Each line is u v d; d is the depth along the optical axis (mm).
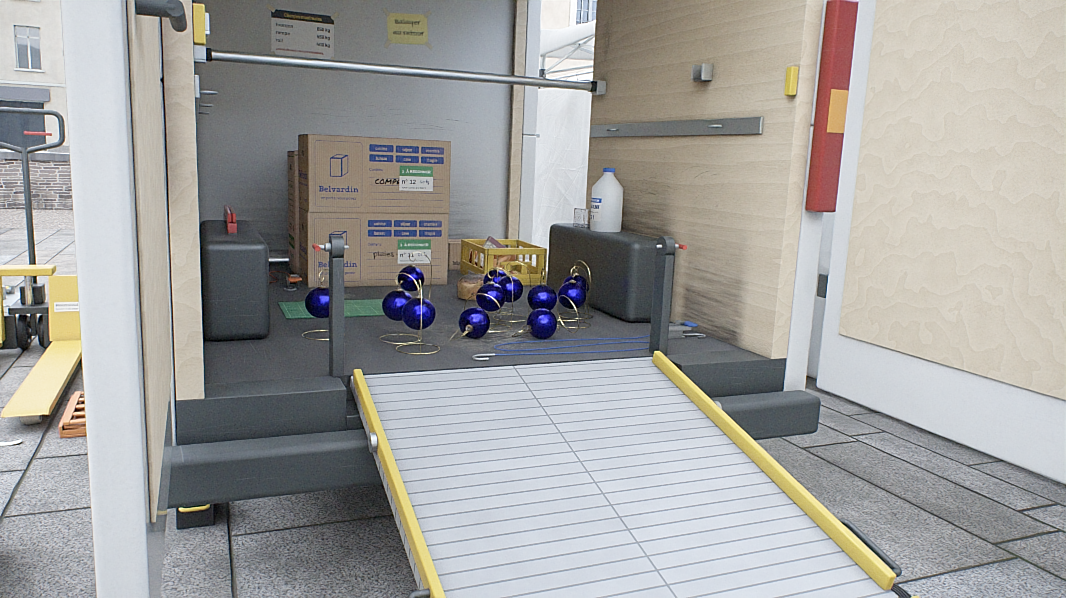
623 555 1564
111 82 788
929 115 1942
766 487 1845
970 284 1852
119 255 819
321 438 1874
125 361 839
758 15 2427
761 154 2434
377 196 3380
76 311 3983
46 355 3669
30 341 4119
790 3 2296
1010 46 1744
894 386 2072
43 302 4090
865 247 2141
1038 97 1690
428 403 1980
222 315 2317
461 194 4340
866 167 2129
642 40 3057
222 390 1879
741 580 1544
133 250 838
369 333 2536
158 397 1096
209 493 1756
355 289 3338
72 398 3192
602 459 1859
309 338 2422
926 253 1962
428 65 4146
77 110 782
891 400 2083
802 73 2273
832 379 2276
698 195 2746
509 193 4410
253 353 2229
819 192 2312
